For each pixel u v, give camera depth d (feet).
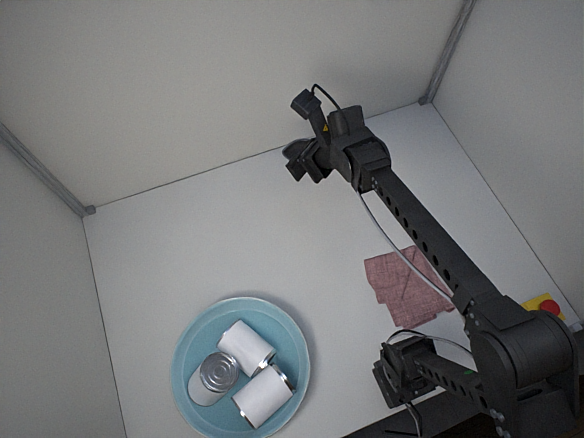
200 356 3.120
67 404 2.339
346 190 3.807
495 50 3.191
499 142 3.493
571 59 2.624
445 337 3.255
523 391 1.587
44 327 2.389
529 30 2.843
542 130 3.027
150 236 3.620
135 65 2.641
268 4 2.622
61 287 2.793
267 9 2.651
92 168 3.298
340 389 3.099
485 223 3.665
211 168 3.893
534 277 3.457
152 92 2.874
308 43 3.022
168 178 3.778
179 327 3.293
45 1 2.126
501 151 3.508
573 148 2.831
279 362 3.133
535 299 3.200
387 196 2.163
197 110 3.182
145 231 3.640
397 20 3.158
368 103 3.941
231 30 2.684
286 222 3.673
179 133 3.325
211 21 2.575
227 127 3.480
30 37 2.252
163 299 3.387
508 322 1.456
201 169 3.848
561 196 3.068
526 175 3.329
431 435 5.313
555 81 2.786
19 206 2.614
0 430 1.742
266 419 2.773
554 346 1.394
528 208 3.435
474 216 3.693
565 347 1.396
